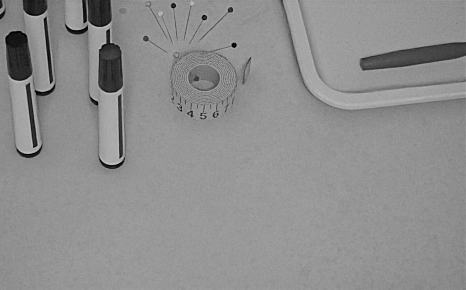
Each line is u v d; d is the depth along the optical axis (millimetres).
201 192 849
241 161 864
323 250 831
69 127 870
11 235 823
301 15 902
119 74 769
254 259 825
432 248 837
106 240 826
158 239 828
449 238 842
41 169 851
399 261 830
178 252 824
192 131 874
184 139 870
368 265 827
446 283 824
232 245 829
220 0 937
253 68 906
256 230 836
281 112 887
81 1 882
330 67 906
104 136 822
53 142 863
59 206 837
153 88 891
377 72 907
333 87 897
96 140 866
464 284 824
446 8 941
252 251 828
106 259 818
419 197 857
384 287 820
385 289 819
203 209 842
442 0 945
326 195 853
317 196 853
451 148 879
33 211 834
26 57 768
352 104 864
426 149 878
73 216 834
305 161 867
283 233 836
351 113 890
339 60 910
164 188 849
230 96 871
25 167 851
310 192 854
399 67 910
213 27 923
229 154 866
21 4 924
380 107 894
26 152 848
